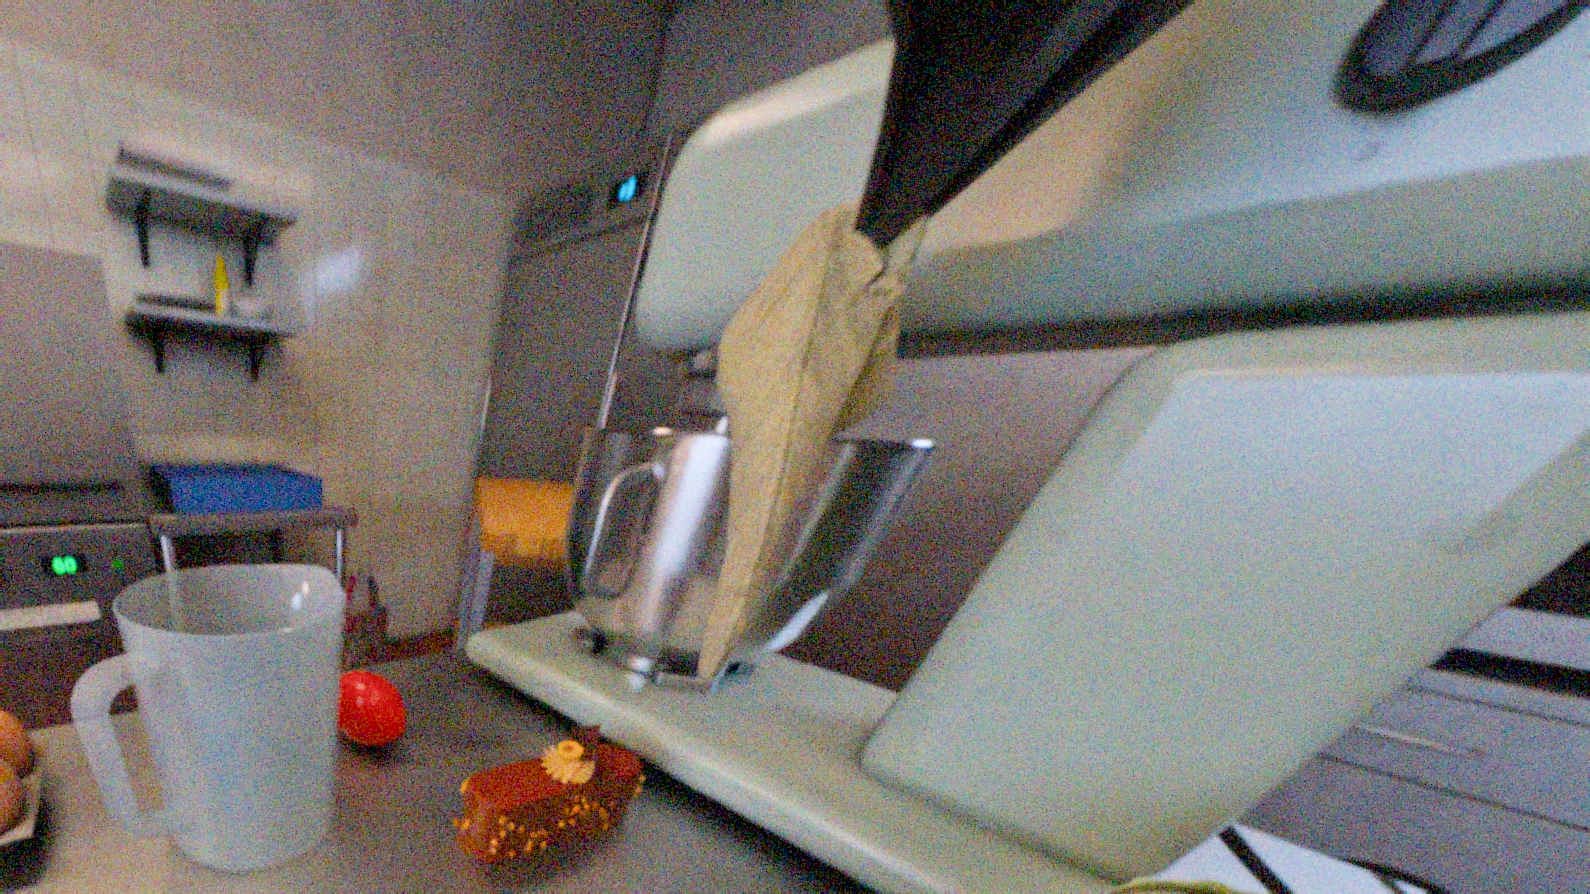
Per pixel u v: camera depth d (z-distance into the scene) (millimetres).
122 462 1310
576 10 1907
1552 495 157
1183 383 201
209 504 1524
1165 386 205
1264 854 335
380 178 1858
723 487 317
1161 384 206
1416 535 172
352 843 306
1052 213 214
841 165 261
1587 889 775
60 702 1525
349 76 1687
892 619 1317
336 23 1613
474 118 1912
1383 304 180
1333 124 167
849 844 279
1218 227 187
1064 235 213
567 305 1958
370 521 2492
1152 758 226
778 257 290
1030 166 215
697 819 340
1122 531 220
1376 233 167
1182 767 220
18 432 1185
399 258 2011
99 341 1178
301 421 2121
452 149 1925
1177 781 222
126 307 1689
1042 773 254
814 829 291
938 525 1212
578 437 2031
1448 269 164
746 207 297
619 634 417
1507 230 153
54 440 1223
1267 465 191
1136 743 229
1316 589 188
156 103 1507
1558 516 157
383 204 1900
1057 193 212
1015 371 1070
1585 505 154
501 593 2612
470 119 1908
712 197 309
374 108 1757
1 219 1469
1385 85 153
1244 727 206
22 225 1493
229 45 1524
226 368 1905
